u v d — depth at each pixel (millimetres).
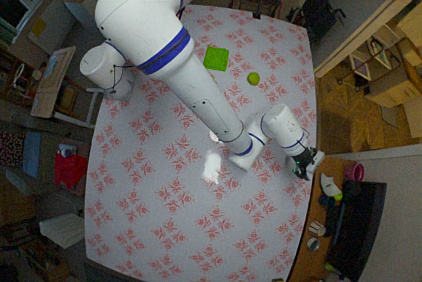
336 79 1663
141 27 179
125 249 726
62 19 1453
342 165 921
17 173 927
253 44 892
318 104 1605
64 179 1052
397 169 524
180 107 832
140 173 786
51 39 1426
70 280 1158
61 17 1407
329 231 844
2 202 761
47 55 1484
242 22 918
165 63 233
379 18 517
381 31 868
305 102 845
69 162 1090
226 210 766
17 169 1017
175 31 212
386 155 630
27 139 985
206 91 317
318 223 830
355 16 737
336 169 917
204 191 778
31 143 1012
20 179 849
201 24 911
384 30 824
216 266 722
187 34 234
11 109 1077
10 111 1073
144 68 241
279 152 806
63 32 1659
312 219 873
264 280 706
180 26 220
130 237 737
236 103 838
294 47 898
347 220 717
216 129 416
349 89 1650
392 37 818
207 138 812
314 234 808
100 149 799
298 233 747
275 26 921
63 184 1071
